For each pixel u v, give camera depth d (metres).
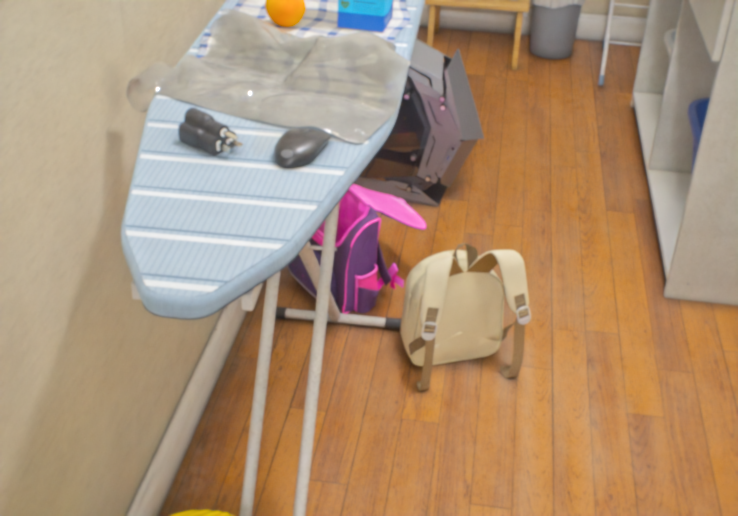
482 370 2.291
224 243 1.093
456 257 2.162
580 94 3.658
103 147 1.475
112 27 1.461
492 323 2.274
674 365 2.329
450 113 2.741
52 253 1.337
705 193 2.384
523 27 4.154
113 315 1.590
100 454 1.599
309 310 2.467
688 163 3.006
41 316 1.324
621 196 3.012
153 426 1.859
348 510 1.919
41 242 1.300
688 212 2.419
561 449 2.080
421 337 2.170
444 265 2.091
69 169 1.363
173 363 1.943
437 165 2.843
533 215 2.899
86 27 1.369
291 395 2.196
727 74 2.215
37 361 1.327
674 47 2.816
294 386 2.222
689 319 2.487
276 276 1.796
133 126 1.588
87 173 1.426
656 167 3.028
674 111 2.921
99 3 1.405
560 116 3.488
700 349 2.384
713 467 2.049
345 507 1.925
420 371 2.281
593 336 2.414
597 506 1.948
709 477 2.025
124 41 1.512
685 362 2.340
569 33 3.892
